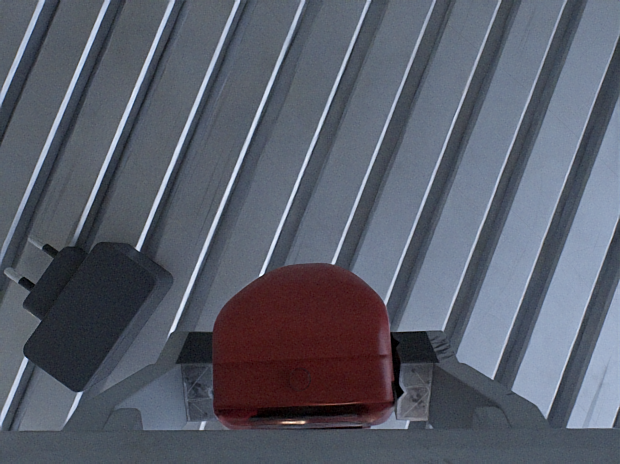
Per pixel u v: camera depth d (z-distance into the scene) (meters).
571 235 0.236
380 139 0.239
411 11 0.241
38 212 0.249
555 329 0.234
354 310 0.109
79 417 0.095
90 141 0.239
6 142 0.239
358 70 0.252
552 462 0.075
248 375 0.106
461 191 0.237
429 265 0.236
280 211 0.237
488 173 0.238
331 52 0.240
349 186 0.237
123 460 0.075
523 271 0.235
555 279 0.235
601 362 0.233
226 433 0.082
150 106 0.240
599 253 0.236
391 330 0.240
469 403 0.106
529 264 0.236
